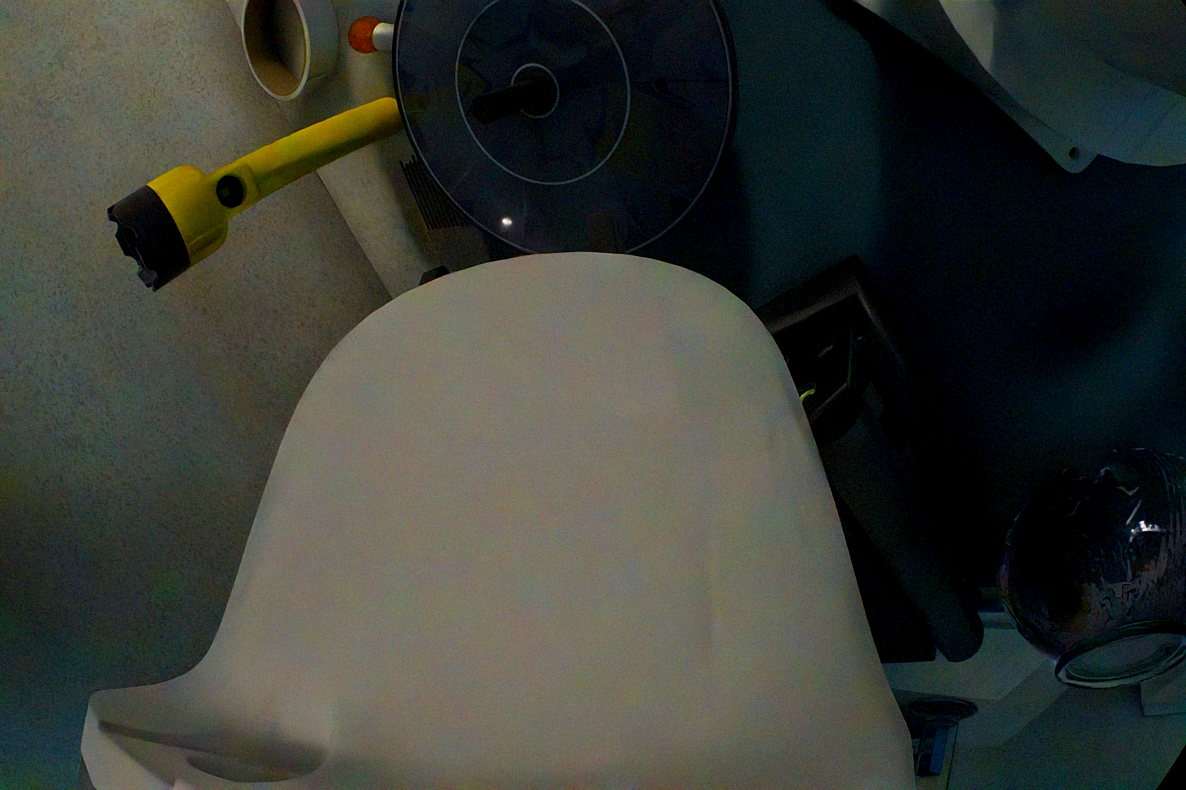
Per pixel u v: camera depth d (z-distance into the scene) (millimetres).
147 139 235
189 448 269
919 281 180
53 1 146
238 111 290
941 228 160
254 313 313
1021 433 189
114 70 203
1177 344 111
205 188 162
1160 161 54
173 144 252
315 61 234
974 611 160
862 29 129
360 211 338
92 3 173
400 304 51
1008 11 61
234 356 300
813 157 172
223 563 279
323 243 360
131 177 230
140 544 232
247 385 308
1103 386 147
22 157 160
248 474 304
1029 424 184
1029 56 64
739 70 164
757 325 50
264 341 320
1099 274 126
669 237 233
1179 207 86
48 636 163
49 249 186
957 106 128
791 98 161
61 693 158
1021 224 138
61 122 179
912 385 177
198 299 278
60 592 178
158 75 232
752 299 232
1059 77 62
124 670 202
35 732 132
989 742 439
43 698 146
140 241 141
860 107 149
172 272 163
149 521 240
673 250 236
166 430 256
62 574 182
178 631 242
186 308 271
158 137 242
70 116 184
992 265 155
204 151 273
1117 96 54
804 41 144
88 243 209
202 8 248
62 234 193
